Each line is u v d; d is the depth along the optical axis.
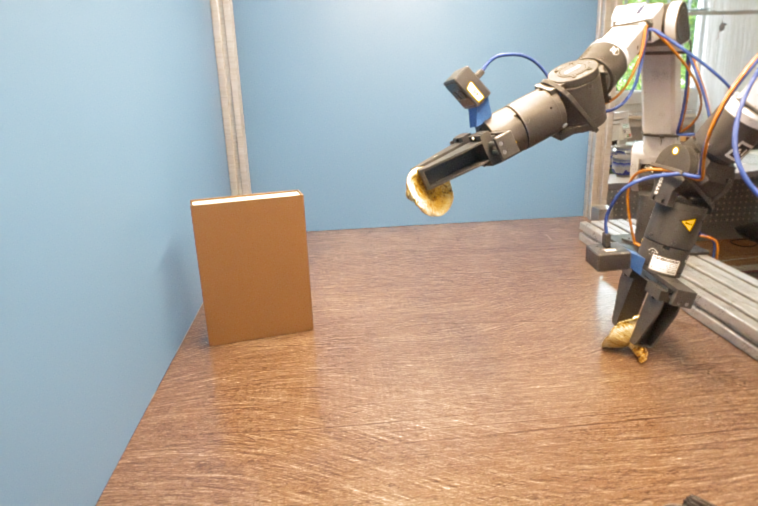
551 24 1.284
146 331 0.682
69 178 0.505
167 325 0.766
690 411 0.624
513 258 1.136
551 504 0.500
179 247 0.847
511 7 1.266
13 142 0.418
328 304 0.946
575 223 1.364
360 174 1.348
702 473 0.530
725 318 0.775
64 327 0.480
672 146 0.683
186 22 0.967
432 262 1.130
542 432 0.599
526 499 0.507
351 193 1.359
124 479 0.550
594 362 0.734
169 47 0.853
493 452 0.571
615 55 0.704
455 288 0.994
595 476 0.532
